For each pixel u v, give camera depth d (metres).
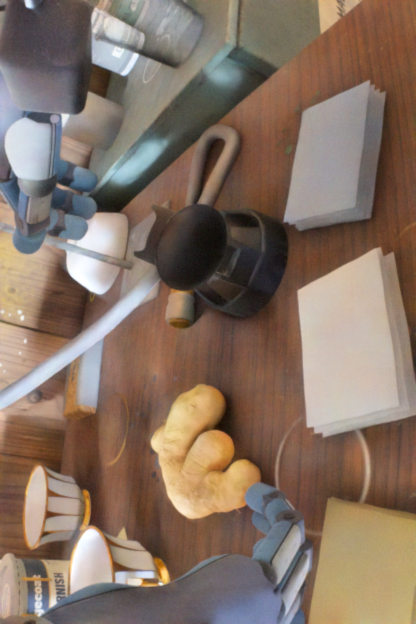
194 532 0.353
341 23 0.347
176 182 0.548
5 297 0.682
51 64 0.087
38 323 0.701
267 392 0.325
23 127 0.189
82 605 0.138
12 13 0.085
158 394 0.458
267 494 0.228
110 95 0.802
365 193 0.278
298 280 0.326
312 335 0.274
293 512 0.206
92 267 0.633
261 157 0.404
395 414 0.230
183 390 0.420
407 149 0.266
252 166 0.413
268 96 0.418
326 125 0.307
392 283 0.251
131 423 0.494
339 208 0.281
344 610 0.214
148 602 0.143
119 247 0.634
